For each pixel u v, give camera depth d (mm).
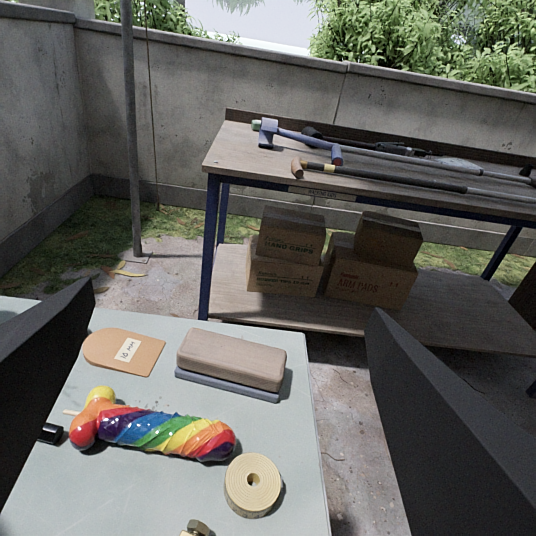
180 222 2375
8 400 68
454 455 69
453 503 69
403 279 1441
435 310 1567
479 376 1570
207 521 295
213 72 2103
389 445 90
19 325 73
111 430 323
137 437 323
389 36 3821
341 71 2074
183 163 2409
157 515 294
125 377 402
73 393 375
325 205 2564
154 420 332
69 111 2064
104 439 325
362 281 1470
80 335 92
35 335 72
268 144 1179
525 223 1059
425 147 1542
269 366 394
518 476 58
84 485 304
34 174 1808
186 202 2562
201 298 1237
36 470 309
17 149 1650
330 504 1034
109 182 2490
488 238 2676
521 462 60
